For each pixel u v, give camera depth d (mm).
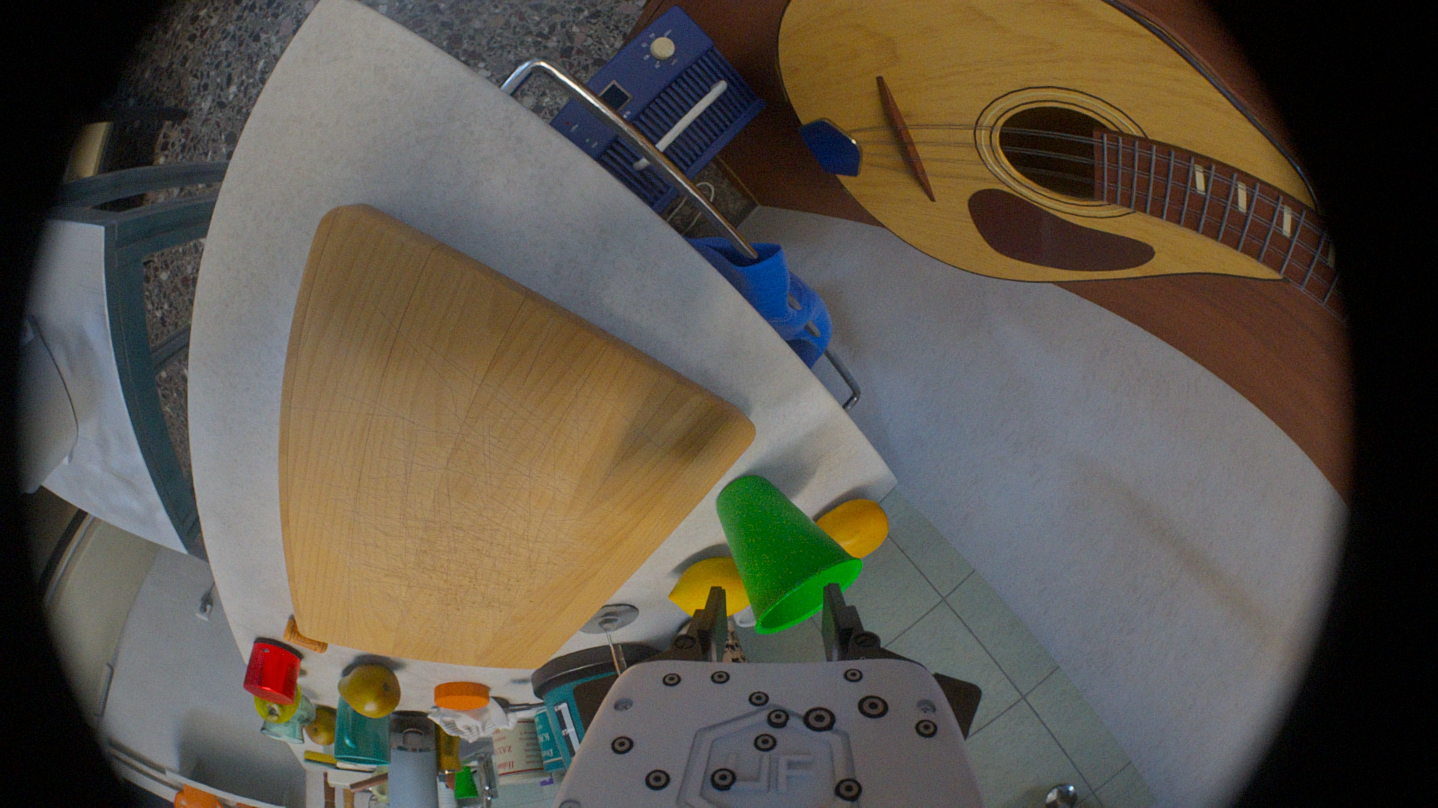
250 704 540
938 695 65
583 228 141
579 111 371
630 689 87
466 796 606
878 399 491
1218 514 112
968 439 374
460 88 87
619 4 541
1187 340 157
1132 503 200
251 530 135
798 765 56
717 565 303
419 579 188
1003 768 180
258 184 66
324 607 168
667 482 218
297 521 130
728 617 408
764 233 885
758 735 67
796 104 245
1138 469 204
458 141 99
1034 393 326
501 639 261
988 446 352
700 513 286
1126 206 90
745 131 611
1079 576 222
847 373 401
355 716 255
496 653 273
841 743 59
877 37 132
